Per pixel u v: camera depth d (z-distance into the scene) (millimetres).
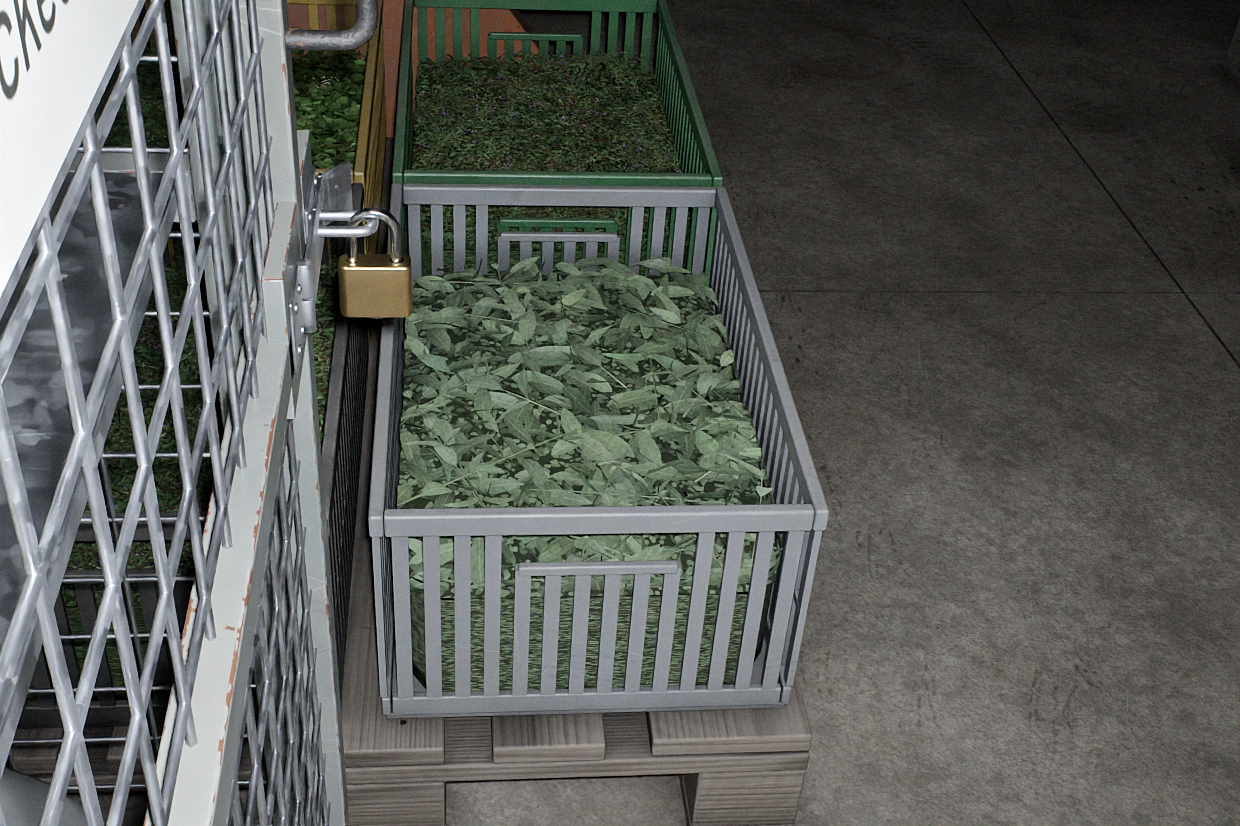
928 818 1415
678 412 1439
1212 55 3075
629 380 1464
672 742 1290
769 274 2230
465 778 1288
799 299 2176
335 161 1827
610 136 1924
